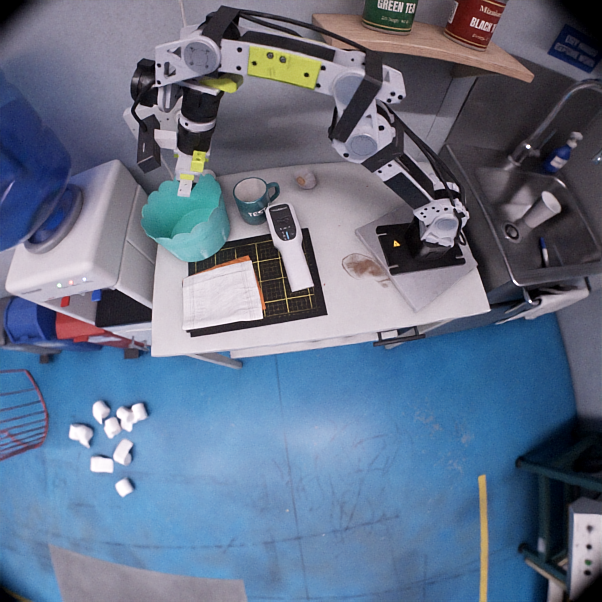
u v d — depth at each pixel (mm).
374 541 952
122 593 815
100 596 789
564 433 1029
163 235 574
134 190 544
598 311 937
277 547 960
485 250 542
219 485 1069
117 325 689
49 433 1123
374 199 627
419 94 460
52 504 975
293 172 662
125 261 506
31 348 1048
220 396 1208
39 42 211
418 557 900
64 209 430
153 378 1238
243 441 1139
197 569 908
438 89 441
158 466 1093
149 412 1182
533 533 854
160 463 1099
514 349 1219
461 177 572
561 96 345
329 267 570
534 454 1016
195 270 575
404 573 874
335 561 925
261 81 423
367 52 224
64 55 253
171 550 940
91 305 683
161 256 594
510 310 616
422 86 438
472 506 967
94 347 1221
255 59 211
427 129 562
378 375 1219
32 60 231
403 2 205
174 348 523
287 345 1064
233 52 207
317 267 567
